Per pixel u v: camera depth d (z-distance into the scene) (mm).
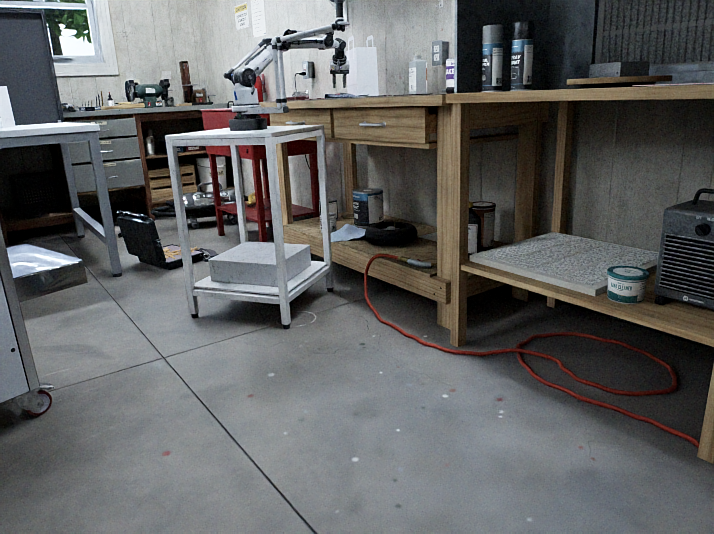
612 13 1789
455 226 1894
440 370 1855
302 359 1978
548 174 2307
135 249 3182
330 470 1378
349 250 2583
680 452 1377
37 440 1551
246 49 4328
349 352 2016
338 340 2120
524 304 2391
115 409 1698
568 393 1666
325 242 2575
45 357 2079
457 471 1353
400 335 2140
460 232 1888
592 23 1846
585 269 1740
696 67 1610
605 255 1875
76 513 1261
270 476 1365
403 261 2302
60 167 4468
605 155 2081
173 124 5051
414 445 1462
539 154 2238
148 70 4821
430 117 1976
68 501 1301
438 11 2614
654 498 1227
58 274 1645
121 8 4588
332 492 1300
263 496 1296
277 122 2858
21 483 1370
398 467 1378
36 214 3989
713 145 1766
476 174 2637
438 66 2690
